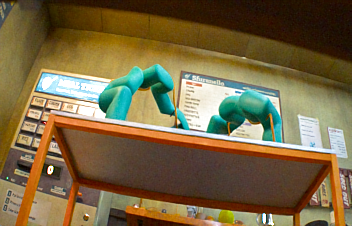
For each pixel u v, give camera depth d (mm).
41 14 2502
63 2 376
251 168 1197
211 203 1409
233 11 359
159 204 1981
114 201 1957
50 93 1870
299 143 2337
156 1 364
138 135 1086
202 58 2707
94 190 1577
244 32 378
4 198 1474
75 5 378
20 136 1676
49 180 1572
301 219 1999
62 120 1105
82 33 2743
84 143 1227
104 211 1730
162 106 1798
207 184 1324
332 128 2449
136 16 2609
